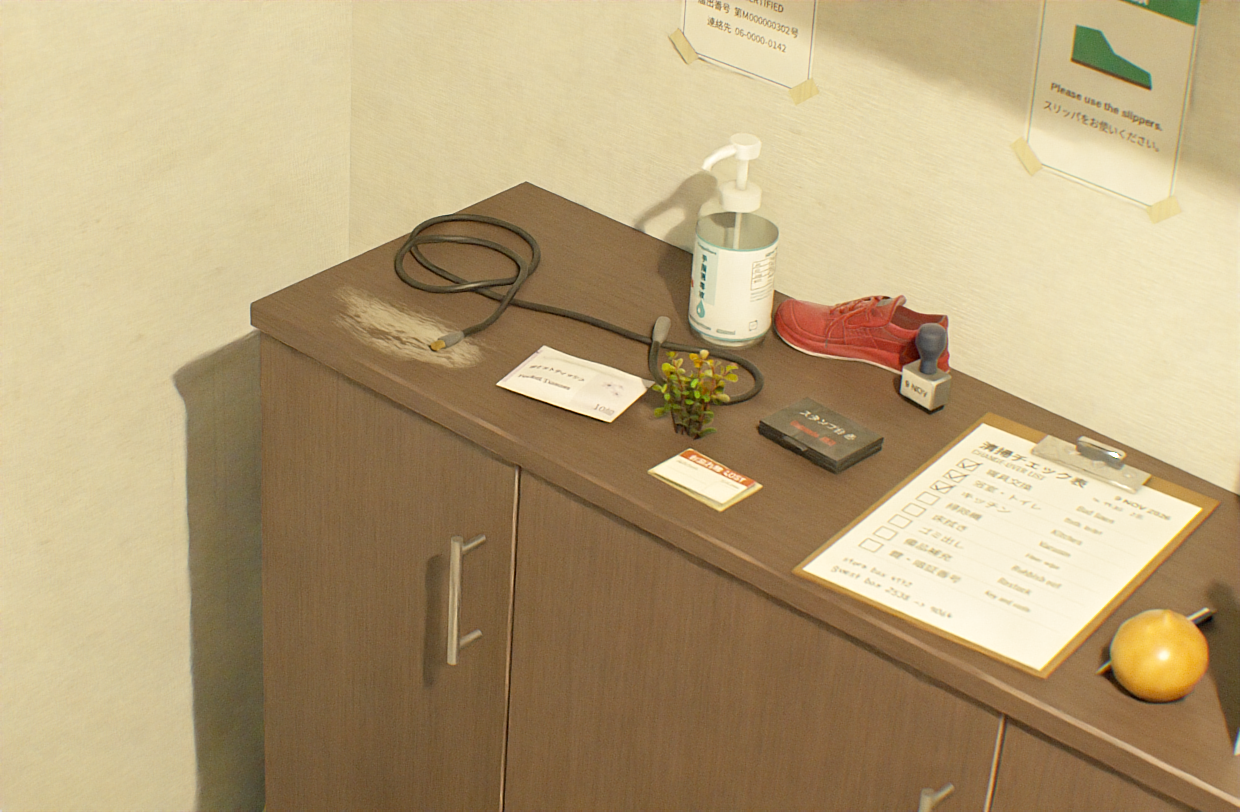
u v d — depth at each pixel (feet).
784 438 7.346
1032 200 7.428
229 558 9.650
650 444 7.380
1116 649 6.371
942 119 7.557
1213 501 7.176
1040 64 7.249
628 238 8.459
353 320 7.937
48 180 8.365
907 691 6.702
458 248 8.361
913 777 6.782
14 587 8.874
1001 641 6.579
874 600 6.729
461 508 7.680
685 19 8.090
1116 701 6.383
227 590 9.703
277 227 9.232
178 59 8.603
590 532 7.334
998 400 7.646
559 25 8.479
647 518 7.120
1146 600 6.768
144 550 9.295
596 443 7.376
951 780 6.693
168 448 9.208
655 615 7.261
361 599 8.149
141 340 8.926
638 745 7.484
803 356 7.836
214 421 9.336
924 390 7.536
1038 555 6.923
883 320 7.719
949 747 6.662
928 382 7.515
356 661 8.272
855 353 7.803
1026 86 7.316
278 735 8.706
